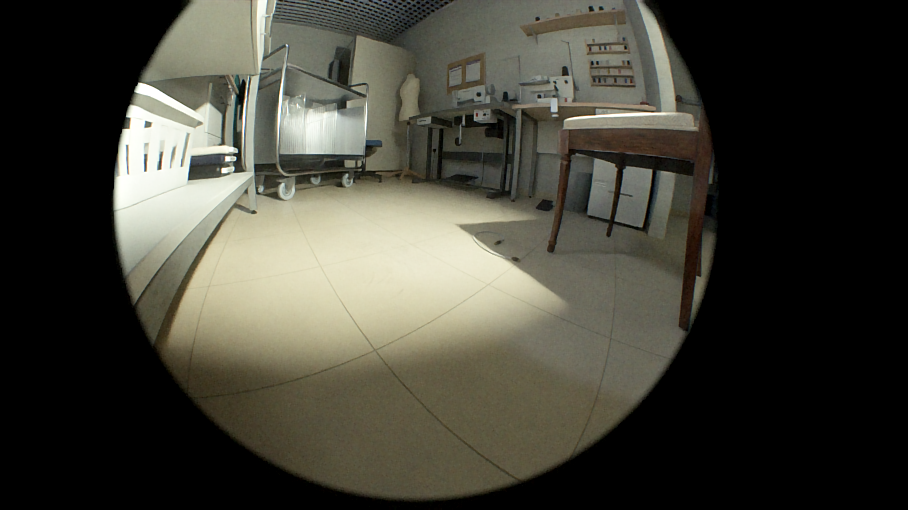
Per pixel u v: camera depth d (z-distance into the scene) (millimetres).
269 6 405
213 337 185
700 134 133
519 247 653
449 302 381
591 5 891
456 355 250
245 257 455
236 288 323
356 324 305
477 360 238
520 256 584
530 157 1773
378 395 180
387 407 164
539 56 1483
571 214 1152
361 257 554
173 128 237
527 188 1835
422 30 2669
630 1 478
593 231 805
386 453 104
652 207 704
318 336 264
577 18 976
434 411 160
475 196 1658
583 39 1098
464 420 146
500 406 158
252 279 370
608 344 204
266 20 478
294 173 1178
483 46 1938
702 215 144
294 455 76
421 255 590
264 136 1097
